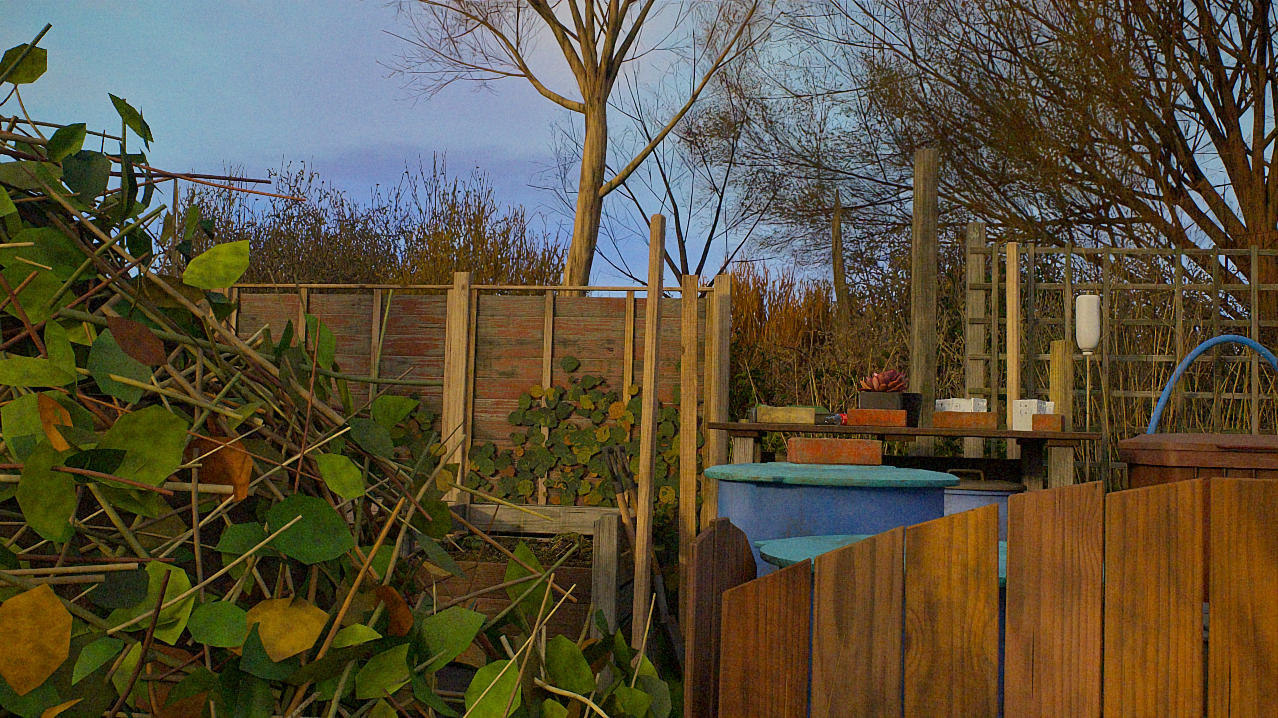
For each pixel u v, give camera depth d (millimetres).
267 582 972
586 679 1029
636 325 5520
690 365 5164
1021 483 4519
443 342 5683
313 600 995
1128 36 17500
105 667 793
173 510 897
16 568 810
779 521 2533
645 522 4329
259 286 5846
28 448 847
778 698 1648
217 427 947
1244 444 3681
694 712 1769
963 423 4035
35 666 736
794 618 1652
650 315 4359
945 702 1593
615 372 5523
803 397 15253
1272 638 1501
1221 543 1525
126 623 815
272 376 1095
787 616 1654
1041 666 1567
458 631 914
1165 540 1542
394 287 5721
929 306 4897
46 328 826
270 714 867
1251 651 1506
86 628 852
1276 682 1496
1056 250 4964
